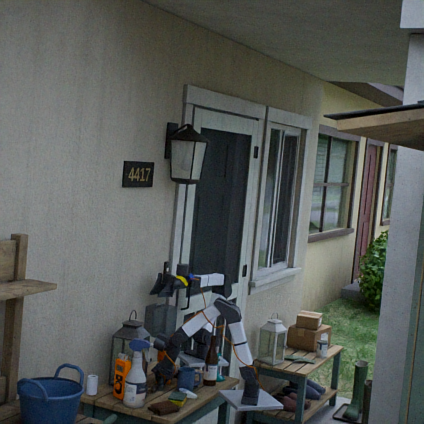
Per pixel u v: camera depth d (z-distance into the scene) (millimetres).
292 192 5543
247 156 4558
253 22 3578
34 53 2689
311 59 4682
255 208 4819
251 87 4535
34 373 2900
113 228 3300
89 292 3185
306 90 5477
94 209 3148
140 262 3551
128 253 3441
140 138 3423
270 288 5251
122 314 3454
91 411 3136
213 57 4015
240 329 3218
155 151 3561
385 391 2571
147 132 3474
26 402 2383
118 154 3269
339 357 5554
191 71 3803
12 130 2628
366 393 4957
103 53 3080
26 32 2637
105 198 3215
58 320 3004
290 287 5655
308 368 4915
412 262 2522
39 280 2863
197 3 3242
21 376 2829
